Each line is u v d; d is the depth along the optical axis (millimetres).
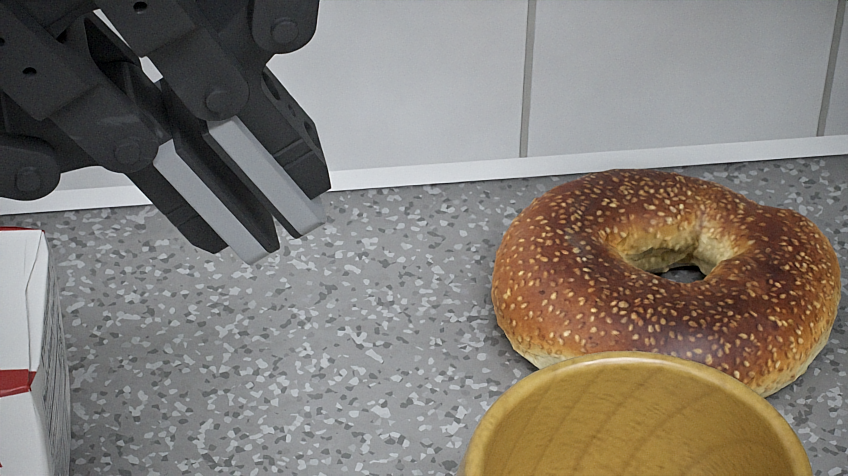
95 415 719
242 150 462
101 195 785
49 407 646
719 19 769
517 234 743
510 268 734
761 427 621
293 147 470
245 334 745
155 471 704
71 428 715
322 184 478
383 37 757
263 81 463
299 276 764
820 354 743
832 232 784
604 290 718
